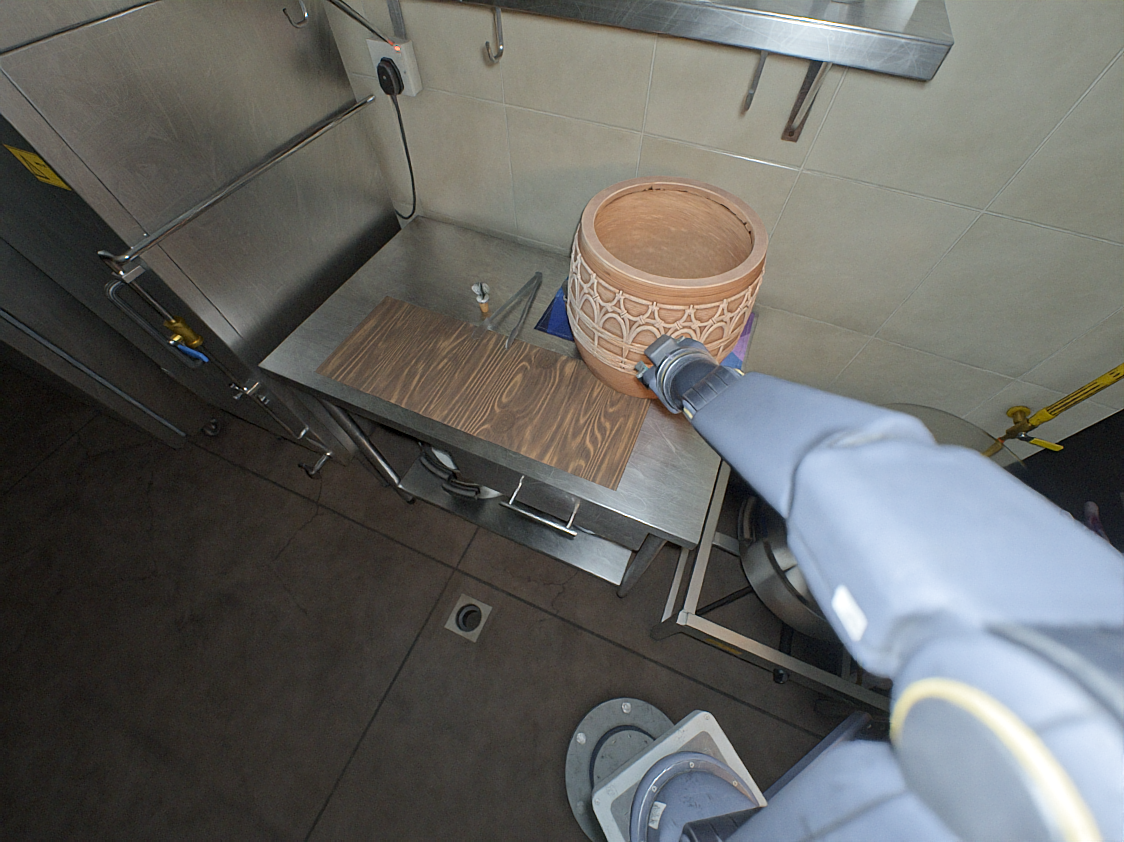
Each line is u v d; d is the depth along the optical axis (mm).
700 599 1452
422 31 806
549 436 803
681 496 743
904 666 108
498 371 883
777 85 664
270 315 925
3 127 519
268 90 764
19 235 841
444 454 1336
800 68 637
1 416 1796
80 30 531
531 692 1301
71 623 1375
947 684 90
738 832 209
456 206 1116
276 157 805
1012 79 557
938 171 667
